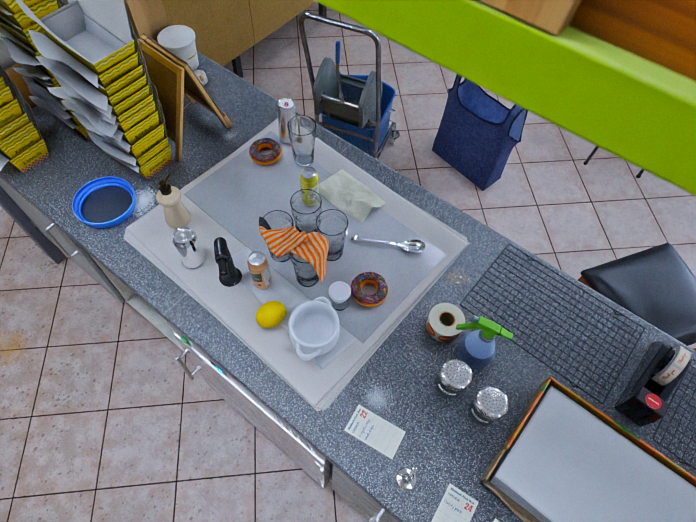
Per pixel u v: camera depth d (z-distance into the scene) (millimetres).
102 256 1431
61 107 1521
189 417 2060
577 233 2589
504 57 183
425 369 1281
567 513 1076
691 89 156
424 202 1561
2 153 1562
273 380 1257
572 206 2680
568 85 174
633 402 1172
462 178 2763
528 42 174
